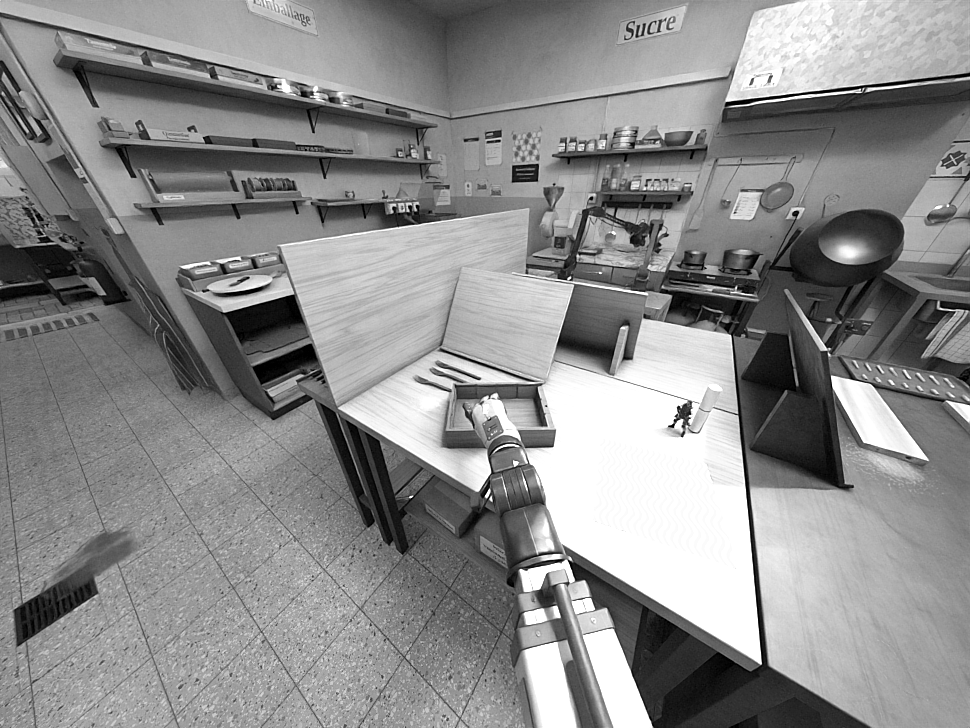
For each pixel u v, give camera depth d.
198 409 2.225
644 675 0.667
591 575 1.029
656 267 2.276
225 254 2.056
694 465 0.692
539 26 2.548
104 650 1.070
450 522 1.120
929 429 0.785
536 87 2.752
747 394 0.922
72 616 1.156
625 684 0.249
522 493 0.401
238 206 2.040
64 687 0.992
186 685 0.993
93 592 1.224
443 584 1.235
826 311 2.333
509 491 0.404
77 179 2.275
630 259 2.453
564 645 0.268
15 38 1.277
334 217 2.590
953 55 1.331
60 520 1.492
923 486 0.640
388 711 0.939
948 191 1.813
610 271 2.500
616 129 2.415
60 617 1.154
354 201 2.456
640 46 2.268
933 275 1.953
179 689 0.985
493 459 0.465
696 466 0.690
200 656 1.054
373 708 0.944
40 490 1.642
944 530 0.560
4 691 0.985
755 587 0.496
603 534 0.560
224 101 1.842
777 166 2.146
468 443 0.736
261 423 2.086
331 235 2.612
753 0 1.902
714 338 1.251
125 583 1.252
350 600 1.191
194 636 1.101
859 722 0.365
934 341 1.687
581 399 0.909
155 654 1.060
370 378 0.970
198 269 1.818
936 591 0.477
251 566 1.301
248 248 2.152
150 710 0.946
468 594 1.204
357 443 1.031
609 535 0.559
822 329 2.391
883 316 2.181
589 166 2.786
